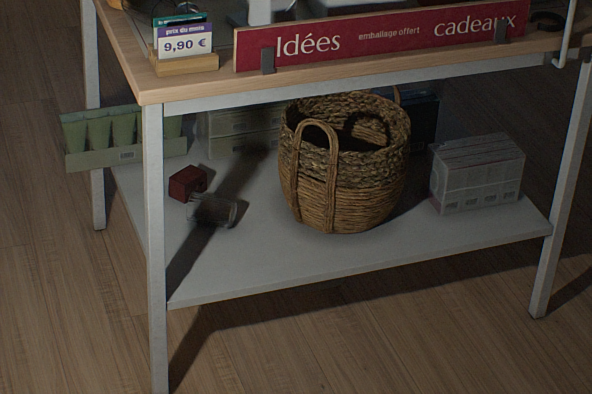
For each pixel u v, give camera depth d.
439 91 2.983
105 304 2.590
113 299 2.607
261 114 2.619
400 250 2.377
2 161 3.071
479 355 2.510
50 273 2.673
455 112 3.437
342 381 2.418
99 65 3.569
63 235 2.804
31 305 2.569
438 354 2.507
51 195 2.948
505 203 2.546
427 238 2.418
